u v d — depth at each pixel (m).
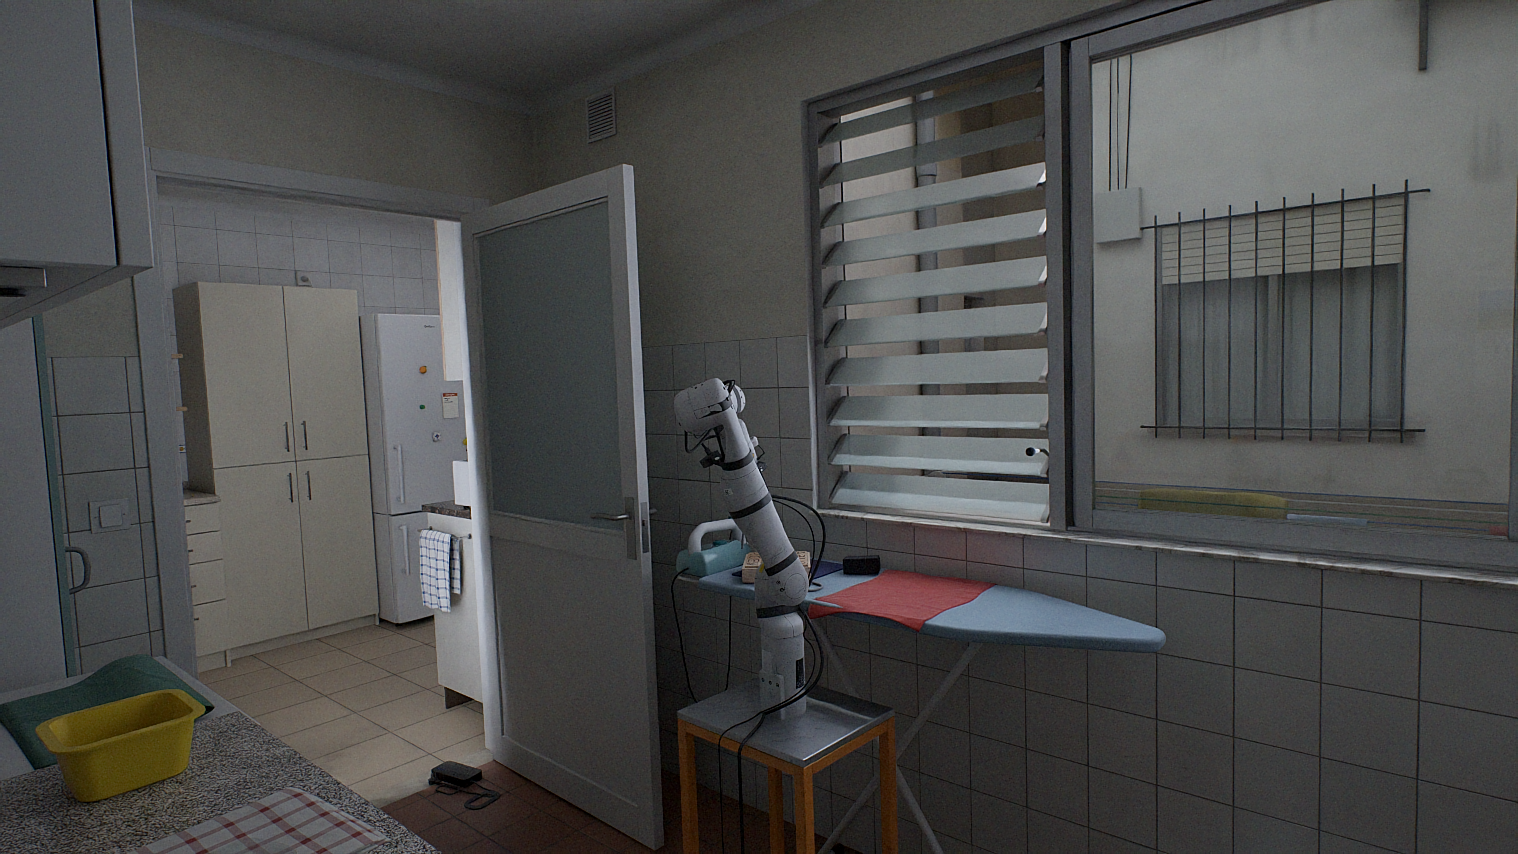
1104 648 1.615
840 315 2.530
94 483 2.183
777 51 2.399
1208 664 1.769
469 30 2.507
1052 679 1.998
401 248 5.450
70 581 2.149
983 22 1.987
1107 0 1.801
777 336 2.480
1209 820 1.791
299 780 1.116
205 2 2.267
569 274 2.556
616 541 2.467
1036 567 2.003
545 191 2.580
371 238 5.300
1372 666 1.580
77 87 0.495
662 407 2.836
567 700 2.735
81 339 2.159
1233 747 1.751
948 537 2.153
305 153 2.565
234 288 4.324
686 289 2.718
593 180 2.410
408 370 4.807
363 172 2.700
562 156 3.094
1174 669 1.814
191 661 2.350
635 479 2.382
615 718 2.557
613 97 2.867
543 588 2.783
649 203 2.802
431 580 3.458
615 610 2.515
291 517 4.554
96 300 2.181
